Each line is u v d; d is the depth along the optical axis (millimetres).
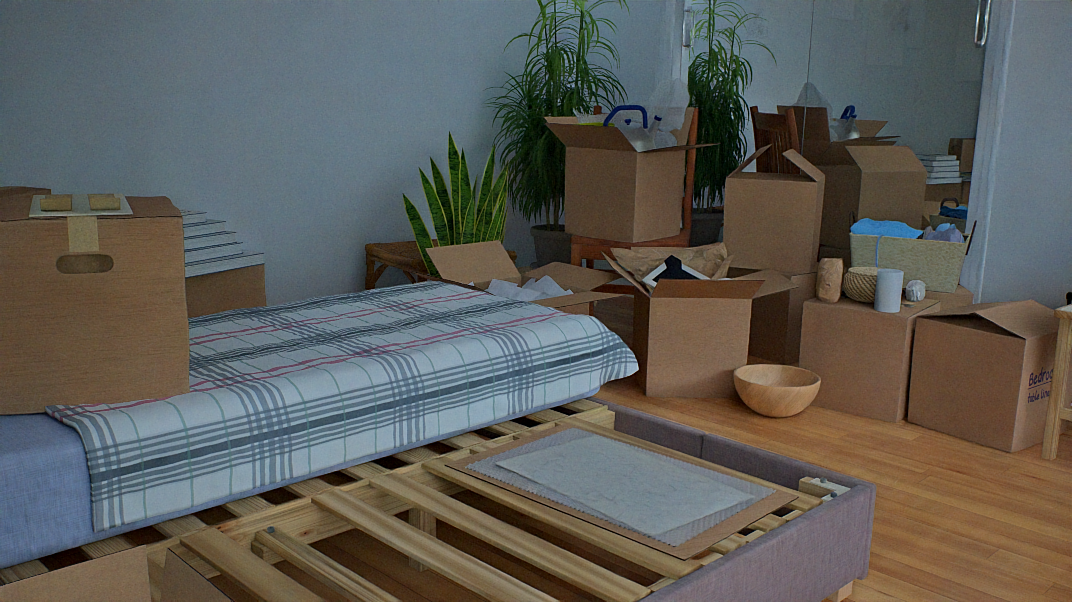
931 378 3217
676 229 4174
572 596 2136
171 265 1878
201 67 3799
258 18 3927
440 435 2297
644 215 3973
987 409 3080
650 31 4866
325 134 4224
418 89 4523
